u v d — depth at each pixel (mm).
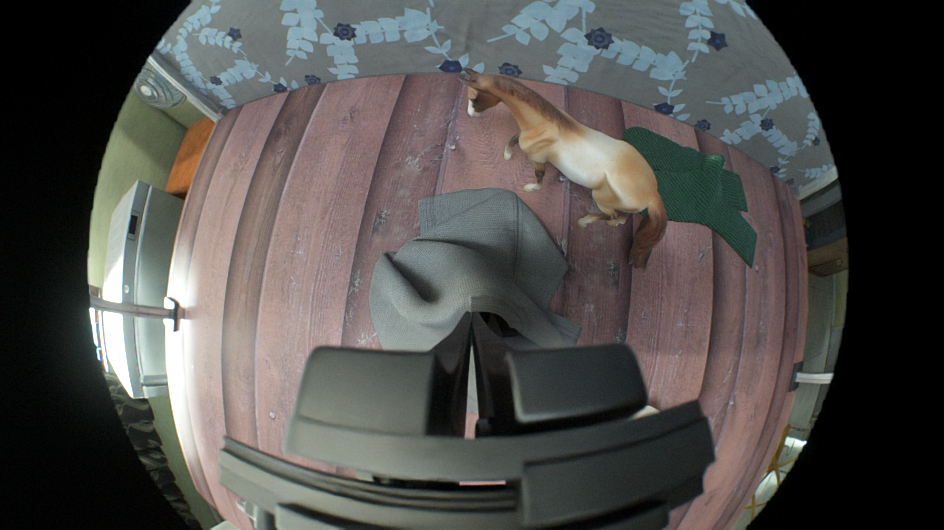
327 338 301
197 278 331
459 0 215
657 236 211
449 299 171
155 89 250
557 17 218
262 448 281
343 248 316
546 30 242
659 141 309
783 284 262
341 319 304
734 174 294
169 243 474
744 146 284
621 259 293
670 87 260
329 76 349
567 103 329
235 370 302
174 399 300
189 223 352
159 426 712
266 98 379
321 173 336
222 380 301
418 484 59
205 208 352
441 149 328
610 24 204
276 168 345
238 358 305
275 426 286
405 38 280
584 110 326
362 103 350
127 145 463
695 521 206
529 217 291
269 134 360
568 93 332
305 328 305
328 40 270
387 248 313
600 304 288
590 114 325
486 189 314
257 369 300
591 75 297
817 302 838
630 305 285
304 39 258
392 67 338
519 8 217
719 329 268
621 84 294
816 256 593
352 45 286
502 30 255
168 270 470
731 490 206
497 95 181
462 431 89
